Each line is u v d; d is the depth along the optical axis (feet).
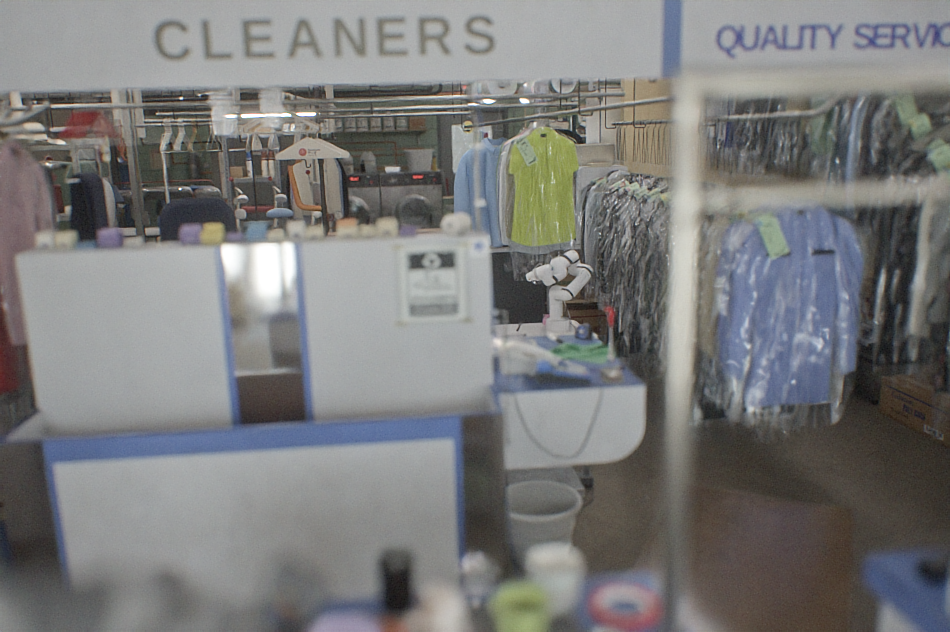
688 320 3.670
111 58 8.528
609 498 12.941
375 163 35.683
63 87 8.541
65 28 8.419
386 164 37.779
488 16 8.826
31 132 11.522
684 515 3.891
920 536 11.483
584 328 11.464
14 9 8.331
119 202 25.411
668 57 9.112
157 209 35.871
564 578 4.525
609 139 21.508
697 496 9.648
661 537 3.961
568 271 16.259
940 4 9.305
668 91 3.495
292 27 8.645
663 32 9.046
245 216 24.950
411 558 4.660
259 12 8.579
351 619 4.285
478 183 9.018
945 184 3.698
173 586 2.596
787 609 7.352
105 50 8.505
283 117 18.967
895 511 12.240
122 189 25.362
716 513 9.212
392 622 4.361
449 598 4.411
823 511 9.186
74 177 11.413
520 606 4.454
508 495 11.354
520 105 16.895
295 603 3.100
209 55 8.596
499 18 8.842
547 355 10.017
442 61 8.878
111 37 8.483
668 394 3.774
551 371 9.502
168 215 12.859
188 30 8.521
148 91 24.113
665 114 20.568
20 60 8.441
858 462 14.038
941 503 12.452
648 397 17.723
